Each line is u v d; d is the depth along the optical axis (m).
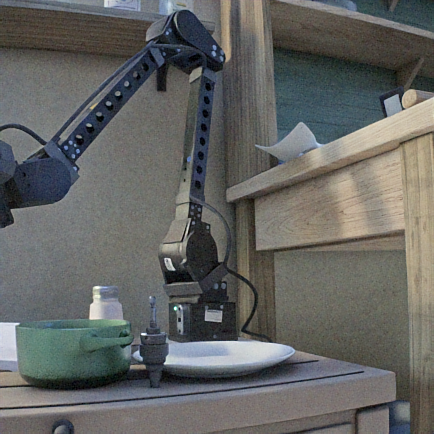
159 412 0.479
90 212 1.155
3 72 1.108
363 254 1.424
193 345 0.745
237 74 1.218
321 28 1.252
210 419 0.497
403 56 1.415
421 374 0.664
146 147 1.220
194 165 0.864
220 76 1.312
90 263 1.144
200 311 0.825
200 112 0.903
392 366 1.427
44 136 1.132
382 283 1.440
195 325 0.819
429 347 0.652
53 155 0.655
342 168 0.883
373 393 0.572
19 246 1.089
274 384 0.551
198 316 0.823
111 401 0.485
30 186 0.623
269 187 1.074
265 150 0.985
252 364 0.560
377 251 1.443
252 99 1.138
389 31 1.261
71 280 1.125
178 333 0.859
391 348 1.431
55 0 1.012
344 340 1.373
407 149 0.699
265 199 1.164
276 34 1.287
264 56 1.082
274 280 1.220
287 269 1.328
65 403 0.468
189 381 0.571
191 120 0.909
